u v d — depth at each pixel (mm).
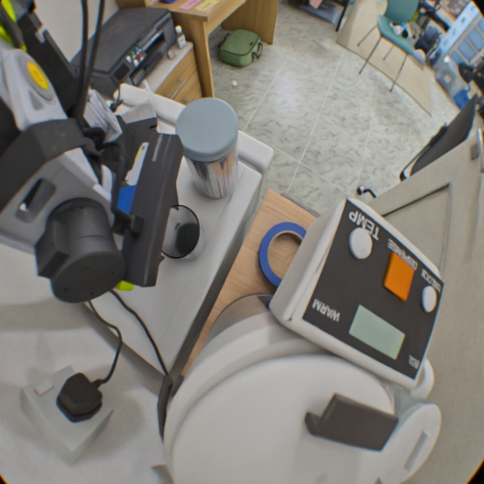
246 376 108
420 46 1421
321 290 109
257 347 121
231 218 360
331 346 106
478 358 156
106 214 135
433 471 124
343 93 1369
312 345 120
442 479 100
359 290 109
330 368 105
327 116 1329
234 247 492
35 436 96
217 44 1448
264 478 83
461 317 226
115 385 259
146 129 366
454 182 338
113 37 547
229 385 107
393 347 103
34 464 72
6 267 245
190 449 96
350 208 116
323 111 1336
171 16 625
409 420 128
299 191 1244
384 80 1417
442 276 314
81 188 109
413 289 108
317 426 79
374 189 1248
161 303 340
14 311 198
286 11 1548
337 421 77
